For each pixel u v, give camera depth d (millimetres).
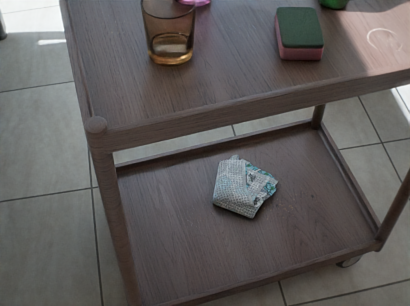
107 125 730
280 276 1217
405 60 823
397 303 1314
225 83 783
